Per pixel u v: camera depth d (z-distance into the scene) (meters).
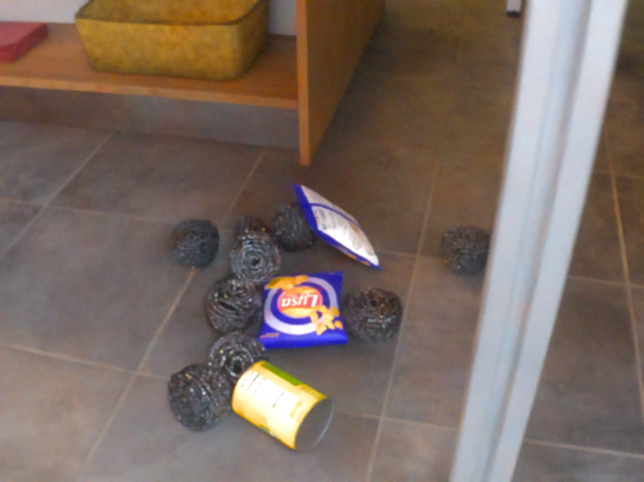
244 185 1.385
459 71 1.785
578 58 0.292
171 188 1.380
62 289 1.152
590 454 0.889
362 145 1.499
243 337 0.954
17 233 1.273
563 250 0.345
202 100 1.403
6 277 1.176
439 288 1.147
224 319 1.046
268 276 1.100
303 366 1.020
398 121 1.579
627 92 1.702
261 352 0.956
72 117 1.564
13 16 1.742
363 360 1.028
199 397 0.885
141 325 1.086
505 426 0.428
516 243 0.349
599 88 0.293
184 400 0.901
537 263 0.361
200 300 1.130
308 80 1.331
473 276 1.169
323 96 1.473
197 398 0.883
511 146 0.320
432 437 0.919
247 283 1.080
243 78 1.435
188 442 0.916
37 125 1.594
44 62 1.529
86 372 1.010
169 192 1.369
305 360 1.029
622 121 1.584
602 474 0.865
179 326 1.085
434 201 1.337
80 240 1.254
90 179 1.410
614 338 1.052
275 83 1.415
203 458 0.896
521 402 0.413
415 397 0.973
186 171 1.427
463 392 0.978
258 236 1.089
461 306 1.113
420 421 0.940
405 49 1.894
